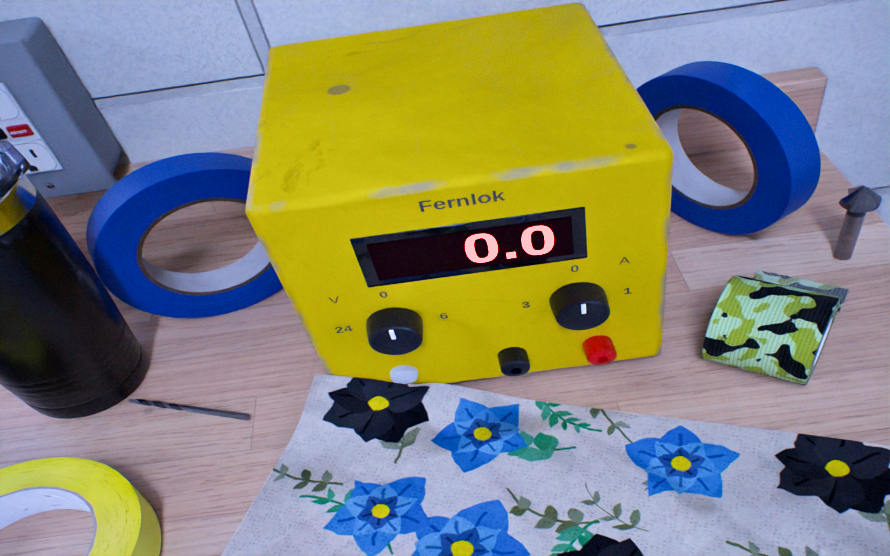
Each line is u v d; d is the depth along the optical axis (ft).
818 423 1.333
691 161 1.941
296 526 1.300
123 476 1.335
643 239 1.196
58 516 1.376
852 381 1.390
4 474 1.365
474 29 1.429
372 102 1.270
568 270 1.235
